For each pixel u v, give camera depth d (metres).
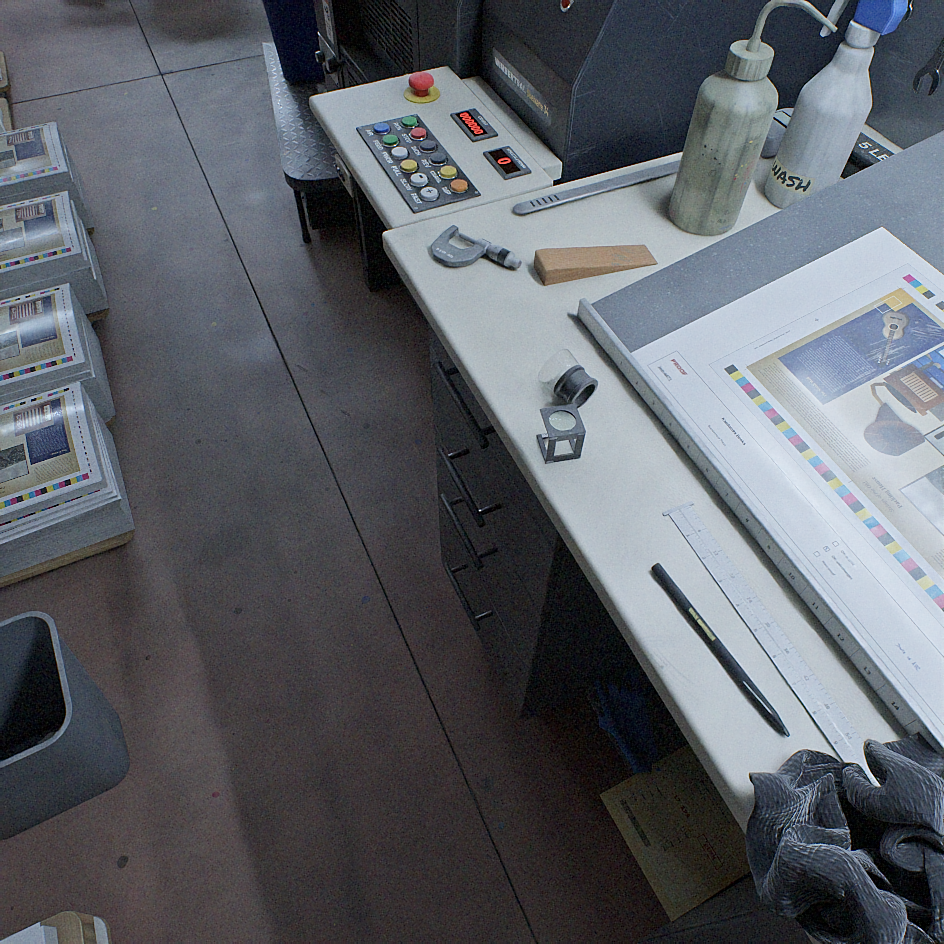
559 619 1.089
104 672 1.602
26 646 1.323
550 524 0.874
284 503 1.870
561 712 1.565
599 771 1.494
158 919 1.331
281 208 2.611
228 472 1.925
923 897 0.484
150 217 2.571
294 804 1.450
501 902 1.355
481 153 1.034
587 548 0.656
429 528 1.832
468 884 1.371
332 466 1.941
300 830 1.422
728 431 0.713
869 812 0.491
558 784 1.478
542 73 0.994
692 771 1.375
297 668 1.614
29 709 1.447
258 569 1.757
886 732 0.563
